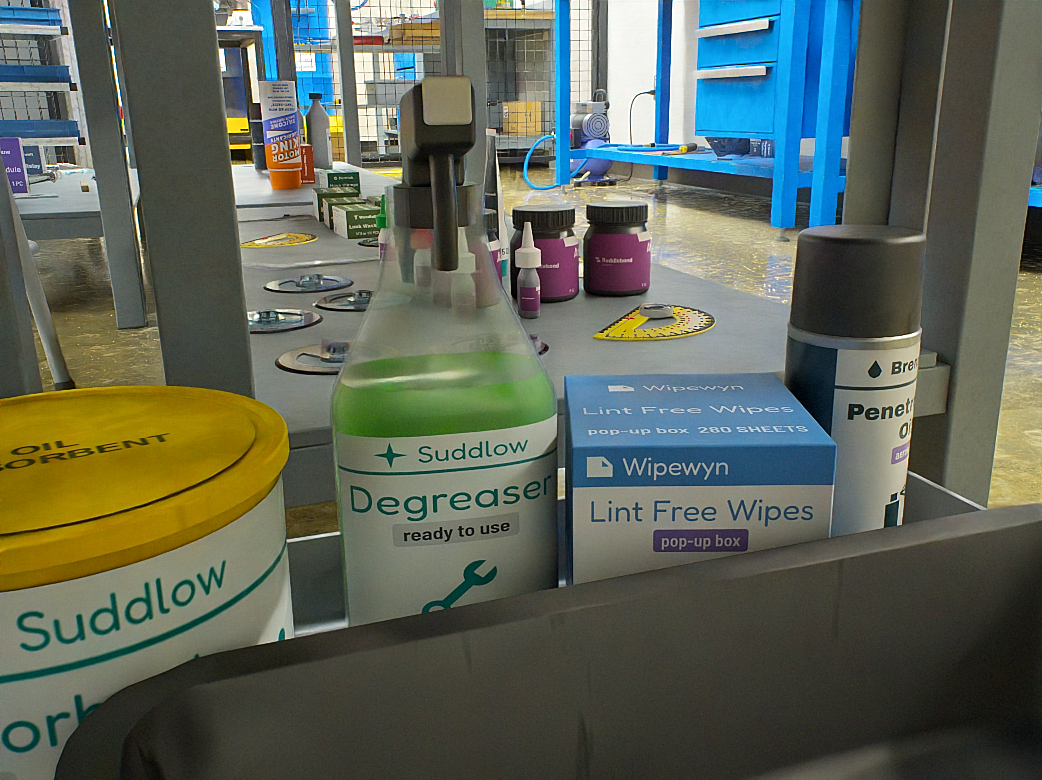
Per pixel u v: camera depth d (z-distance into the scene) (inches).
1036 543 16.53
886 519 20.22
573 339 32.27
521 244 37.60
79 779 10.62
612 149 166.77
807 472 16.41
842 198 136.79
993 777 15.47
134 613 12.11
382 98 195.97
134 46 20.27
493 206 42.84
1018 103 28.03
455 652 13.36
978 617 16.33
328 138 110.70
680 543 16.80
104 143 69.34
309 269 46.94
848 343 19.07
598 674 14.13
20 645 11.58
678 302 37.78
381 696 13.09
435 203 15.09
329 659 12.80
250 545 13.52
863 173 22.09
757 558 15.28
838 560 15.26
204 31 20.62
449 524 16.88
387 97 196.24
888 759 15.84
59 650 11.75
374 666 13.01
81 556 11.43
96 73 68.04
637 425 17.34
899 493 20.30
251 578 13.62
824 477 16.42
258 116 114.20
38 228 73.83
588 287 39.48
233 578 13.24
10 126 133.44
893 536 15.97
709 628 14.65
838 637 15.45
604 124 183.61
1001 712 16.73
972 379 30.26
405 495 16.62
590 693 14.13
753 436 16.68
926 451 31.58
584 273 39.69
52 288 89.76
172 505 12.07
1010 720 16.72
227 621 13.25
